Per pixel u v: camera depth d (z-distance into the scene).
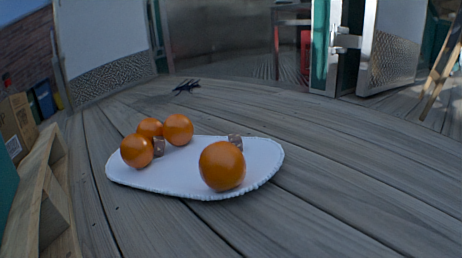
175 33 1.458
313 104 0.747
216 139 0.508
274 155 0.422
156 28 1.335
